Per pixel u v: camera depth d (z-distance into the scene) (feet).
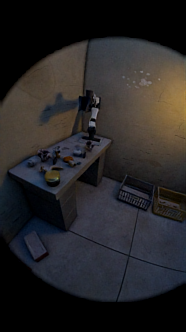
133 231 3.863
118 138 4.627
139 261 3.116
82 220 3.868
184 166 4.393
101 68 3.492
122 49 3.025
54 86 2.795
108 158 5.265
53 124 3.291
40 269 2.465
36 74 2.150
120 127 4.375
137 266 2.998
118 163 5.242
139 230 3.927
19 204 2.907
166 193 5.303
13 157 2.394
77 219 3.862
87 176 5.060
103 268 2.839
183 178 4.662
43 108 2.750
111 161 5.301
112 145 4.866
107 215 4.196
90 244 3.295
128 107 3.925
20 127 2.333
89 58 3.400
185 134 3.806
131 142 4.551
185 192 4.968
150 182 5.255
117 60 3.244
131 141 4.530
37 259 2.526
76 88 3.656
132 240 3.620
